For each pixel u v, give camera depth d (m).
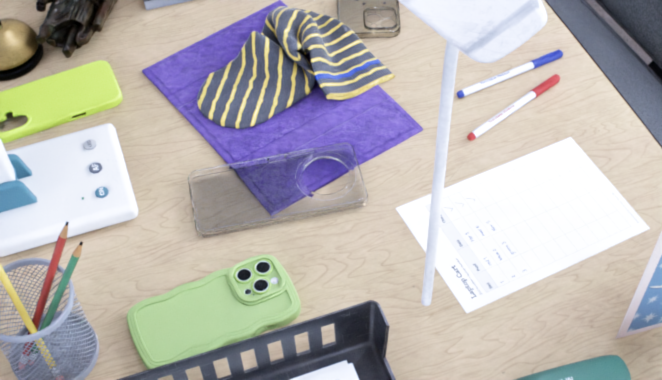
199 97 1.015
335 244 0.896
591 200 0.920
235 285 0.851
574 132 0.981
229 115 0.995
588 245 0.885
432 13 0.371
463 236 0.897
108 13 1.099
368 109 1.005
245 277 0.857
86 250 0.900
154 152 0.980
